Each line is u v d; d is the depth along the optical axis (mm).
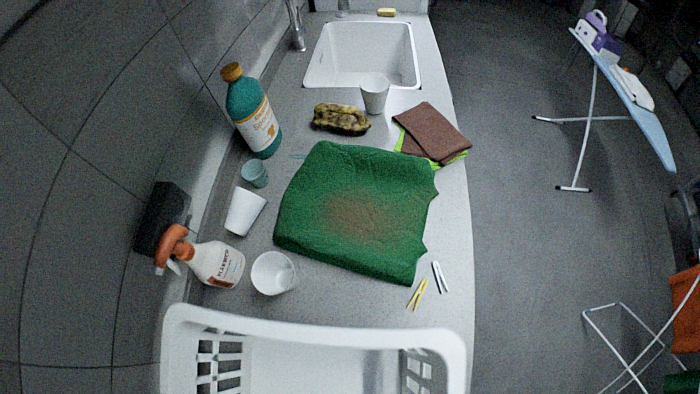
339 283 503
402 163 562
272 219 578
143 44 281
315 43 913
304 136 684
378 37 1053
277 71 841
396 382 397
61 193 181
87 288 212
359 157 574
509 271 1289
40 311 123
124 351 253
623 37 3133
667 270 998
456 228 537
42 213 150
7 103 80
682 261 966
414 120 665
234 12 518
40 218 146
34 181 137
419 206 557
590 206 1401
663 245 1109
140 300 317
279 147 673
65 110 172
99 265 241
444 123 648
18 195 113
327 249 476
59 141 171
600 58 928
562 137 1703
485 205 1493
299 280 502
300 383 406
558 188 1474
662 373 584
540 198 1477
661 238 1143
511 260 1317
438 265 494
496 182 1559
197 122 475
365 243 518
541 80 2052
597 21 897
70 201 196
